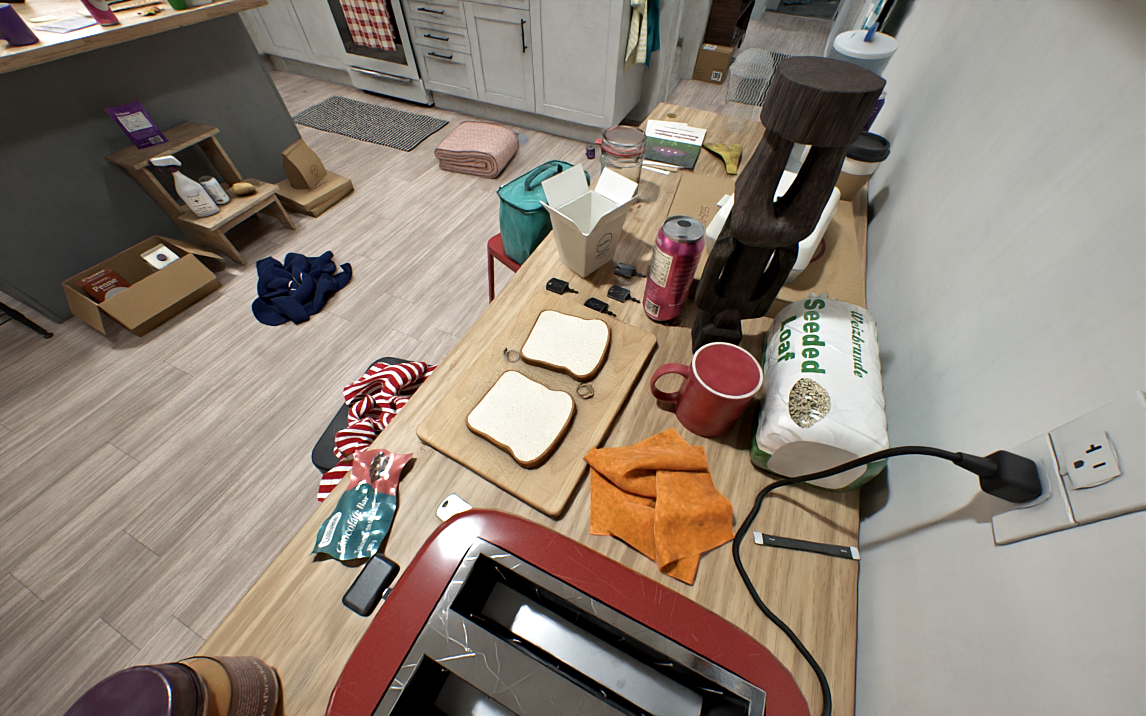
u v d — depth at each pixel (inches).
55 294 68.40
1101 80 14.35
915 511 15.39
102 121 66.45
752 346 23.64
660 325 24.53
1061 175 14.52
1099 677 8.35
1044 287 13.41
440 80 118.42
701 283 19.37
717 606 15.59
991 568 11.54
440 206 94.39
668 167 36.03
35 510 51.18
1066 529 10.00
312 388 63.08
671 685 10.46
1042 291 13.43
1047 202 14.70
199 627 44.03
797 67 12.95
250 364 65.68
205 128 74.09
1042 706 9.12
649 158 36.63
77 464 54.94
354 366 65.81
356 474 18.19
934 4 38.12
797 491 18.41
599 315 24.09
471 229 89.14
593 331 22.62
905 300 22.28
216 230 73.74
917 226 24.23
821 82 12.17
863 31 30.28
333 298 75.25
